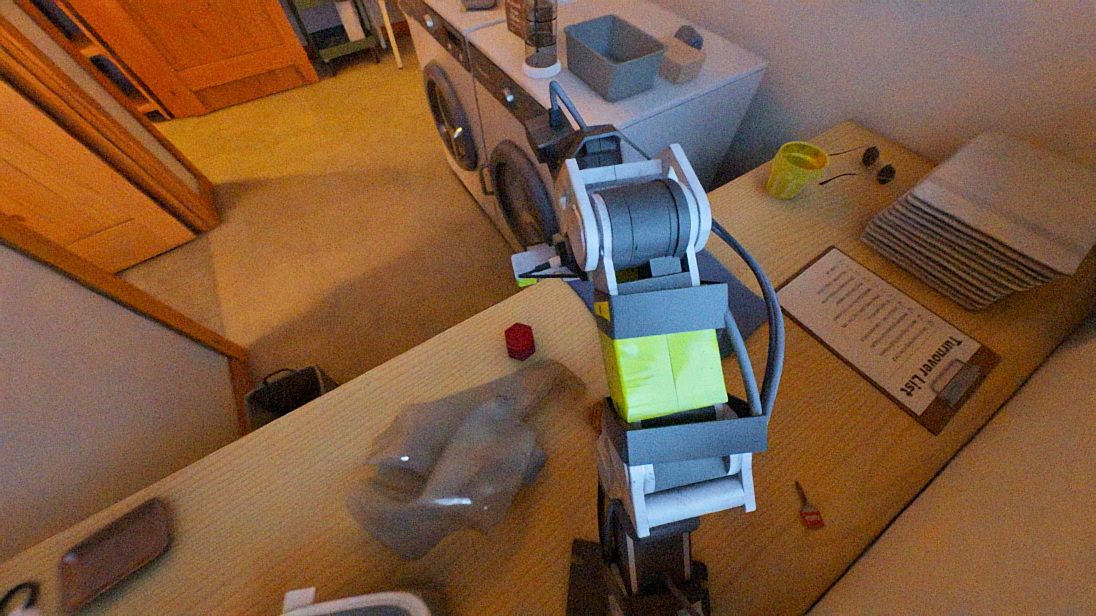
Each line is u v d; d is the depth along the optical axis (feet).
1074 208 2.060
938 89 2.810
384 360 5.355
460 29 3.981
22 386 2.609
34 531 2.277
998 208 2.077
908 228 2.285
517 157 4.040
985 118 2.679
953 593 1.167
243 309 5.871
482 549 1.646
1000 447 1.667
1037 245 1.938
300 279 6.172
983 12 2.474
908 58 2.870
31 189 5.056
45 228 5.396
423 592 1.463
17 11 4.665
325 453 1.876
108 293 3.654
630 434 0.692
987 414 1.924
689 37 3.409
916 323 2.199
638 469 0.704
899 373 2.034
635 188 0.734
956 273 2.233
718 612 1.517
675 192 0.713
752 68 3.414
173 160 6.548
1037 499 1.279
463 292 5.973
